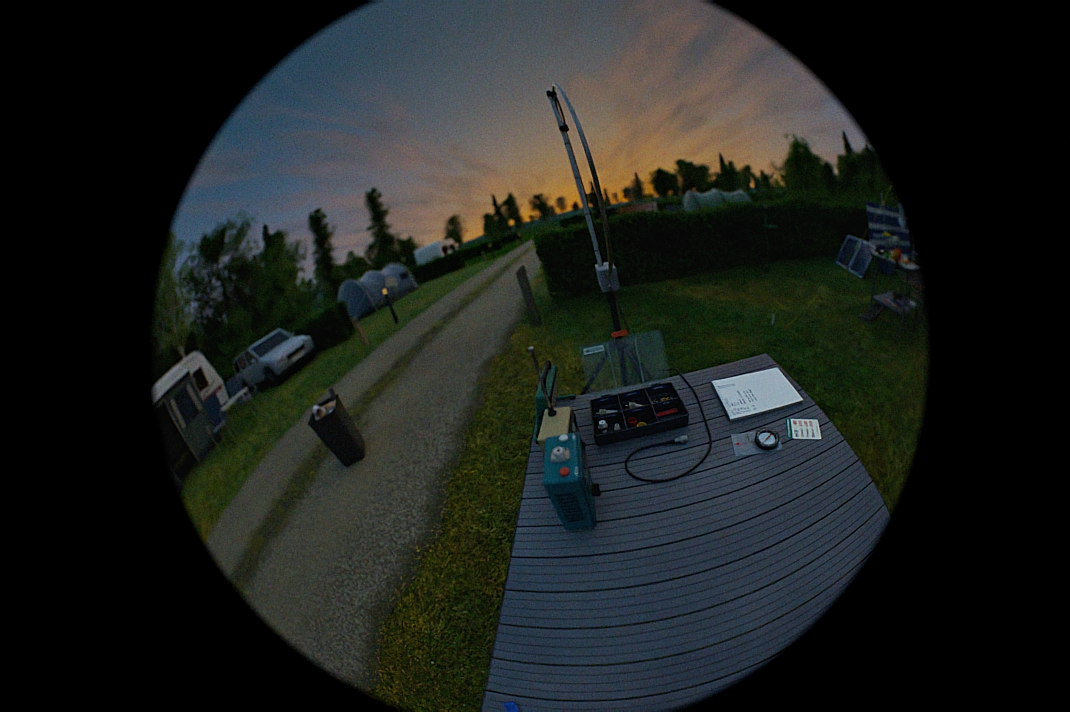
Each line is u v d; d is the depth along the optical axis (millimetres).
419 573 931
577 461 361
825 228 2704
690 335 2218
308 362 6490
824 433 337
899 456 387
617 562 325
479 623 687
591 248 3613
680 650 158
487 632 644
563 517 378
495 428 1869
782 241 3039
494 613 729
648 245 3480
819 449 318
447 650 554
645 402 639
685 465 446
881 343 1017
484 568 942
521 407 2017
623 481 465
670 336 2268
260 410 3947
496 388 2351
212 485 1571
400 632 614
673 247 3437
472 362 2992
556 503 360
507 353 2960
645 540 344
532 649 216
